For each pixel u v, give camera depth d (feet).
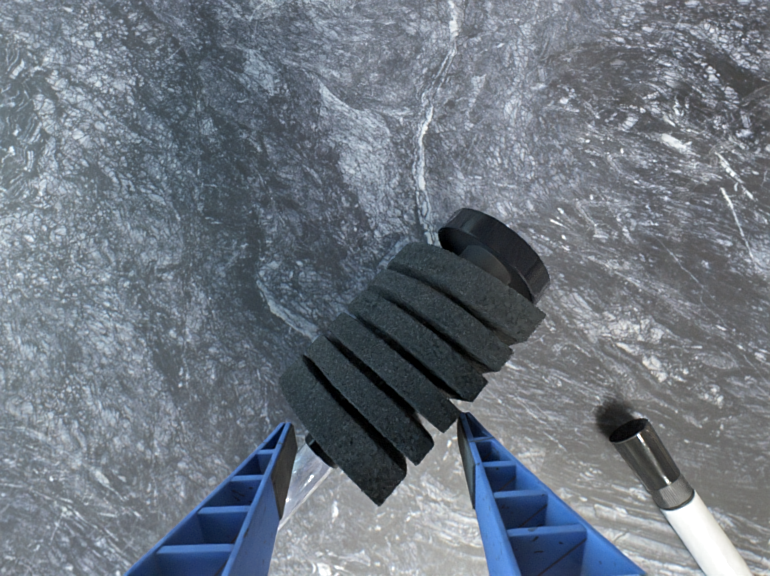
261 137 0.791
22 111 0.809
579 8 0.846
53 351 0.711
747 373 0.693
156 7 0.857
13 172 0.782
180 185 0.772
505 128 0.790
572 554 0.358
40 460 0.674
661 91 0.805
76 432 0.683
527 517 0.403
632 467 0.631
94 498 0.661
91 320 0.721
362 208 0.759
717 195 0.759
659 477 0.609
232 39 0.837
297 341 0.711
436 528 0.649
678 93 0.804
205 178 0.774
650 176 0.768
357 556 0.642
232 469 0.669
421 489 0.661
